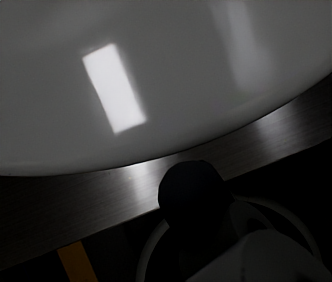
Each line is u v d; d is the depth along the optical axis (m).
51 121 0.139
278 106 0.148
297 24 0.139
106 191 0.363
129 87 0.138
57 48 0.135
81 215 0.365
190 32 0.136
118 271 1.246
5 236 0.364
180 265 0.104
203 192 0.103
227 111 0.142
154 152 0.145
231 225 0.094
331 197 1.247
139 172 0.363
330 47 0.142
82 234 0.366
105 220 0.366
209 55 0.138
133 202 0.365
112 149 0.142
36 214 0.363
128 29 0.135
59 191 0.362
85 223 0.366
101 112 0.139
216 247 0.095
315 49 0.141
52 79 0.137
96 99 0.138
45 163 0.143
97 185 0.363
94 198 0.364
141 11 0.134
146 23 0.135
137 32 0.135
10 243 0.365
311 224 1.253
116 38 0.135
